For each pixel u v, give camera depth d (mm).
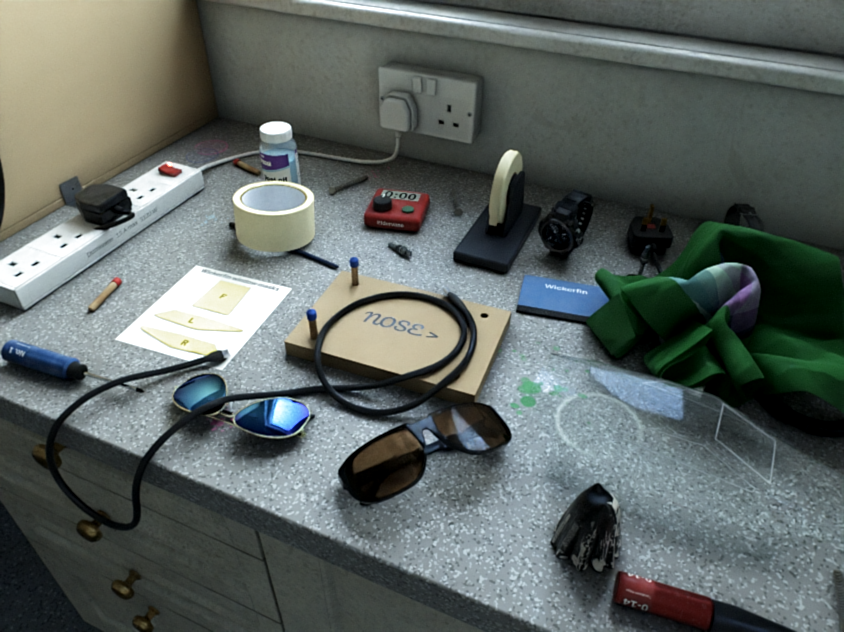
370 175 953
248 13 971
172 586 869
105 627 1156
